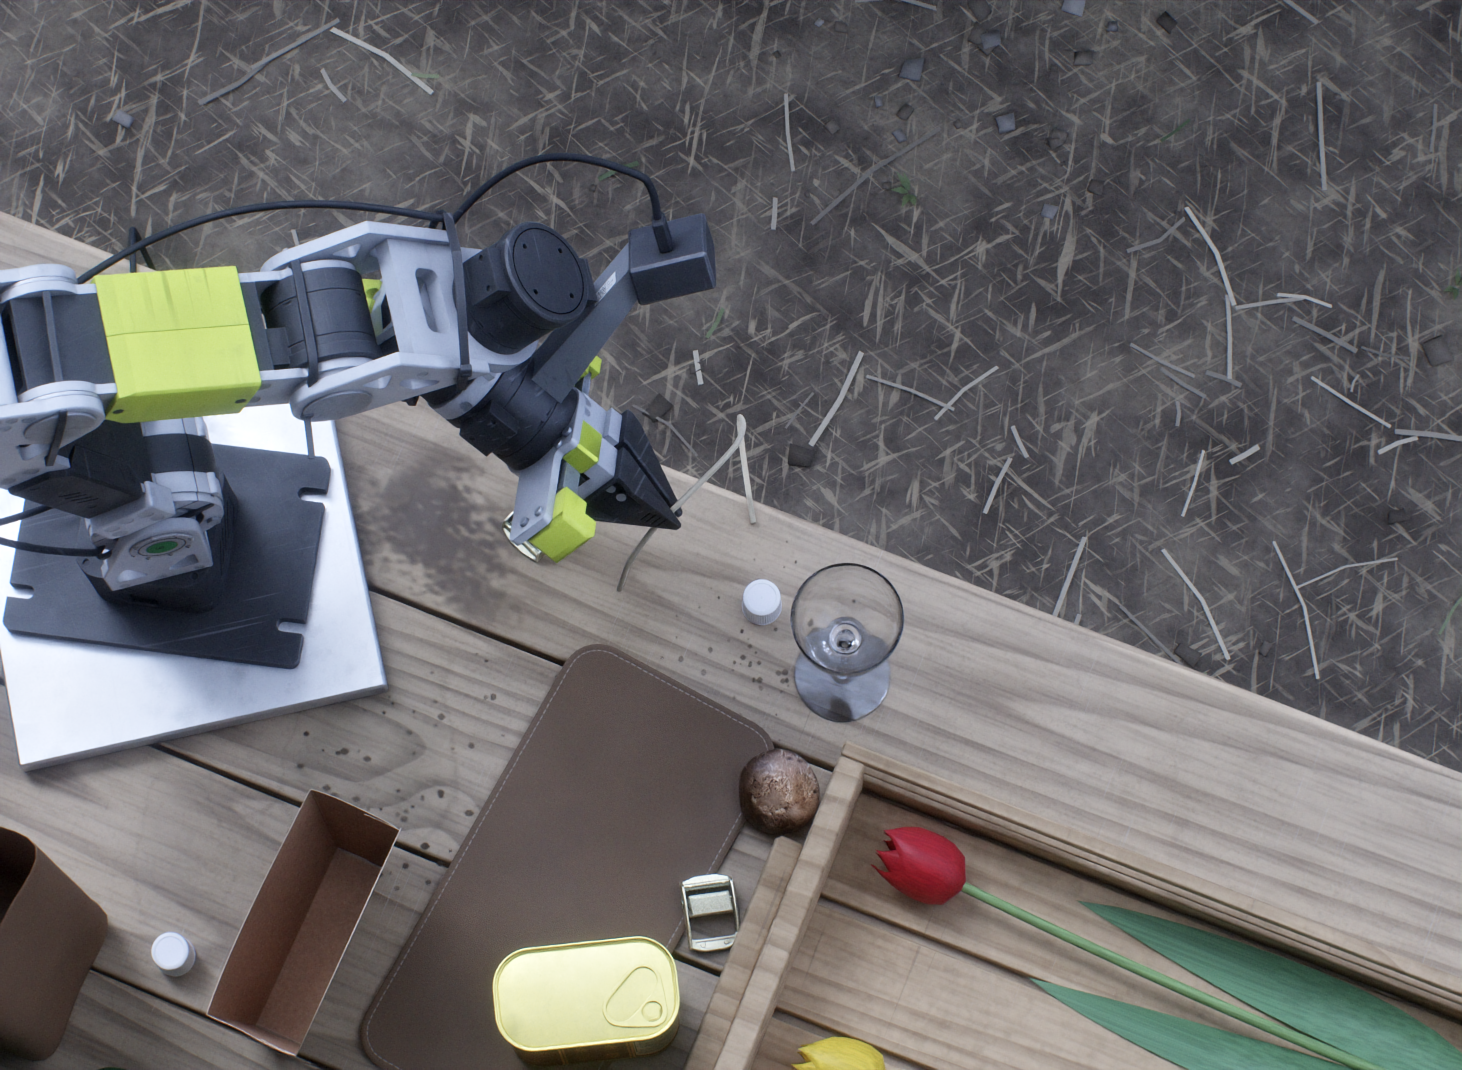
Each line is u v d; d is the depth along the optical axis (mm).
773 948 1962
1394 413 2974
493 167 3047
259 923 1986
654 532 1947
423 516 2106
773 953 1961
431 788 2061
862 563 2095
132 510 1899
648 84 3066
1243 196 3029
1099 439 2971
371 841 2019
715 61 3071
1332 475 2960
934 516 2955
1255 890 2037
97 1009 2028
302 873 2017
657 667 2079
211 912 2043
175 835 2056
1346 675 2912
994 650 2079
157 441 1930
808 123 3053
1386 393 2979
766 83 3064
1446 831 2045
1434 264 3010
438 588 2094
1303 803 2051
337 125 3060
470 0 3090
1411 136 3043
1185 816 2050
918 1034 2009
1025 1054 2004
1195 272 3011
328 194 3042
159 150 3056
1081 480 2962
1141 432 2973
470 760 2065
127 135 3061
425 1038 2017
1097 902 2028
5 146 3060
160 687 2064
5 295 1733
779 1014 2022
